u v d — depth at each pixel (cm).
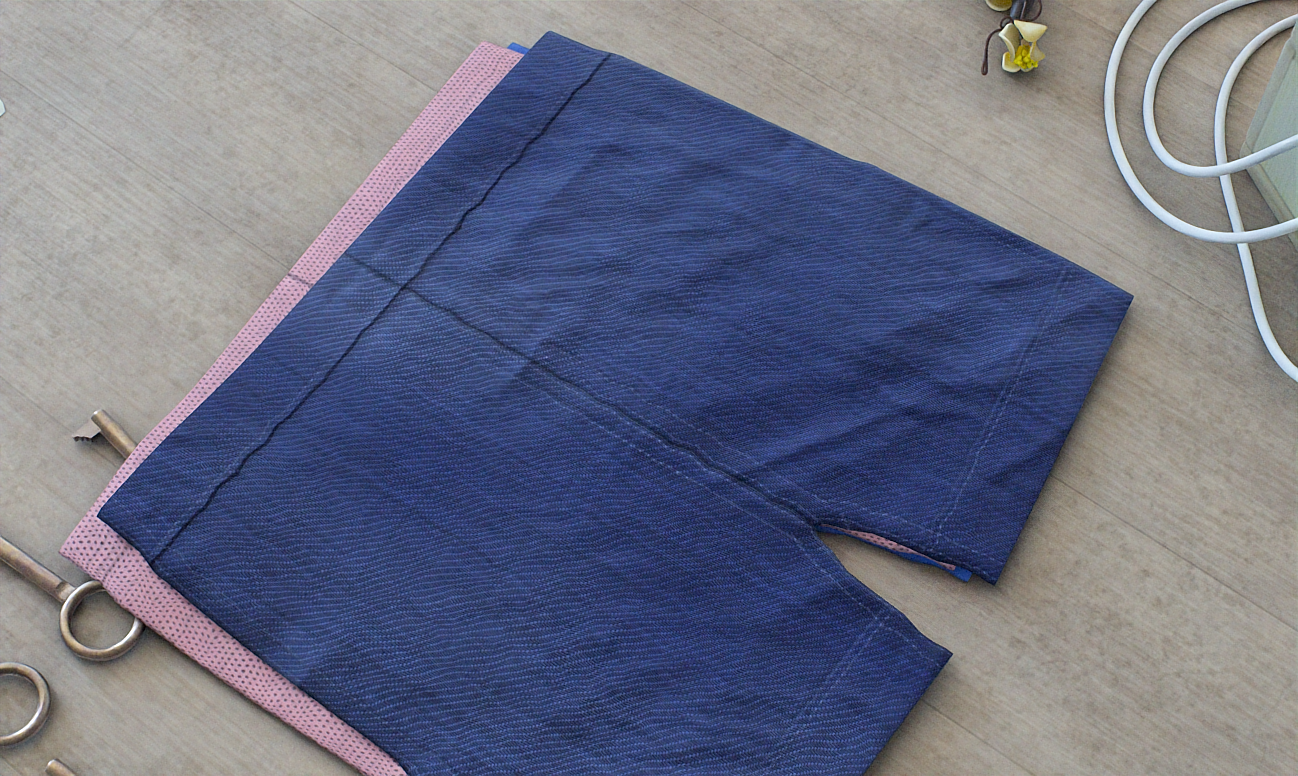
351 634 54.3
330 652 54.0
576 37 67.7
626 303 60.8
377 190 63.3
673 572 55.8
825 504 57.2
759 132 64.8
